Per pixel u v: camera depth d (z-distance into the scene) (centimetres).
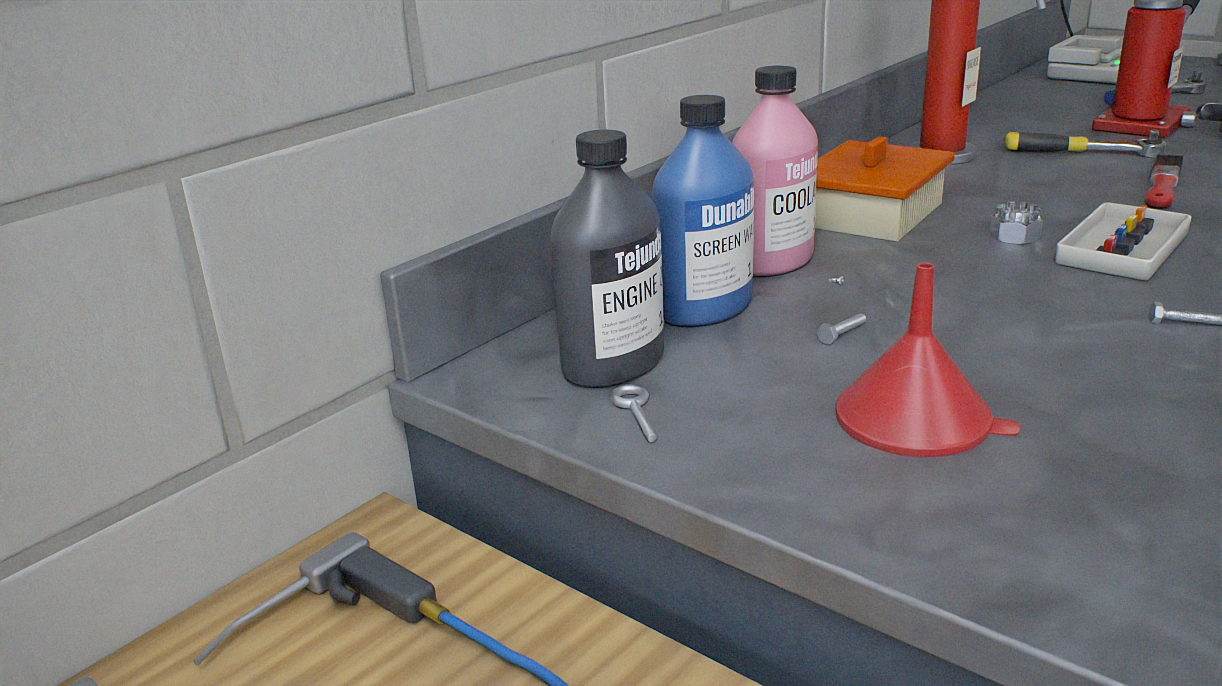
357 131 80.1
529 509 83.1
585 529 79.3
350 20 77.2
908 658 63.0
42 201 63.4
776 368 86.9
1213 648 55.2
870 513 67.7
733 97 120.0
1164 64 141.2
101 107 64.6
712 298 93.8
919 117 157.2
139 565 74.5
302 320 80.4
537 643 72.6
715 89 116.7
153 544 75.0
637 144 108.0
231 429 77.9
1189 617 57.4
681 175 89.5
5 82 60.0
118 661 73.1
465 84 87.7
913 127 155.1
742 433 77.7
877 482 70.9
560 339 85.2
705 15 111.9
